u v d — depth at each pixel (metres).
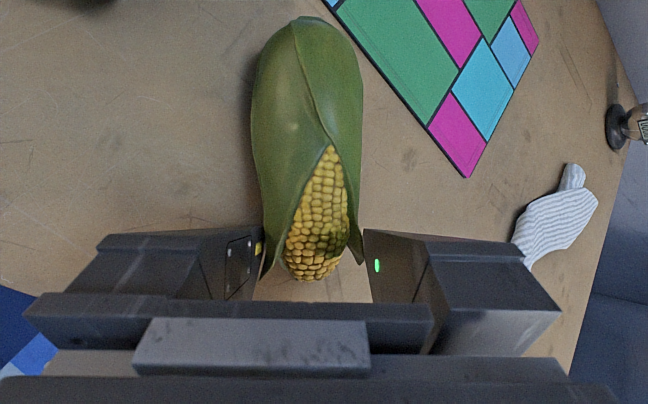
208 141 0.155
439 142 0.238
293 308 0.053
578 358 1.168
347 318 0.051
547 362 0.051
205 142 0.154
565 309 0.358
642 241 0.786
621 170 0.441
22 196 0.120
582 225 0.332
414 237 0.086
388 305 0.054
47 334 0.054
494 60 0.273
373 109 0.208
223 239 0.087
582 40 0.369
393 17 0.212
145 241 0.069
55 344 0.056
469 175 0.258
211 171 0.156
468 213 0.263
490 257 0.068
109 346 0.057
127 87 0.137
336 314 0.052
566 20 0.348
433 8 0.232
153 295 0.054
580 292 0.378
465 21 0.252
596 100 0.393
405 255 0.086
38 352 0.716
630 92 0.454
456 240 0.077
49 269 0.124
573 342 0.370
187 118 0.150
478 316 0.059
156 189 0.143
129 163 0.138
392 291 0.099
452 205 0.252
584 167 0.378
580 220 0.330
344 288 0.198
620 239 0.826
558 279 0.348
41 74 0.122
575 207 0.323
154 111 0.142
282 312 0.052
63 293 0.054
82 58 0.129
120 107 0.136
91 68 0.130
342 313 0.052
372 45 0.203
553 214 0.323
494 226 0.283
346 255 0.199
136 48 0.138
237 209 0.163
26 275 0.121
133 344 0.057
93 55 0.131
